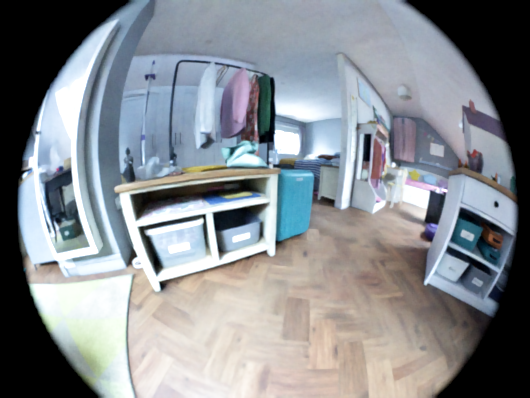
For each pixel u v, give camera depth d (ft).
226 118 3.920
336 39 2.917
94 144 1.286
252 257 3.095
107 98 1.200
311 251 3.308
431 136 6.513
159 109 5.193
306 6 1.436
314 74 6.318
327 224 4.736
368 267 2.604
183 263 2.278
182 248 2.182
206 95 2.538
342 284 2.269
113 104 1.540
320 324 1.589
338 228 4.440
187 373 0.824
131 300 1.534
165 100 5.189
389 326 1.261
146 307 1.531
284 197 3.153
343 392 0.612
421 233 3.737
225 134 4.151
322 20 2.006
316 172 9.038
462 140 2.742
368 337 1.224
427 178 7.566
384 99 6.866
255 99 3.489
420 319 1.101
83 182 1.253
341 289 2.162
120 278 1.853
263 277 2.533
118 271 2.020
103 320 0.899
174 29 1.859
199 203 2.316
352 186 6.465
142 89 4.155
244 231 2.772
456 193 1.240
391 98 6.288
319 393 0.678
